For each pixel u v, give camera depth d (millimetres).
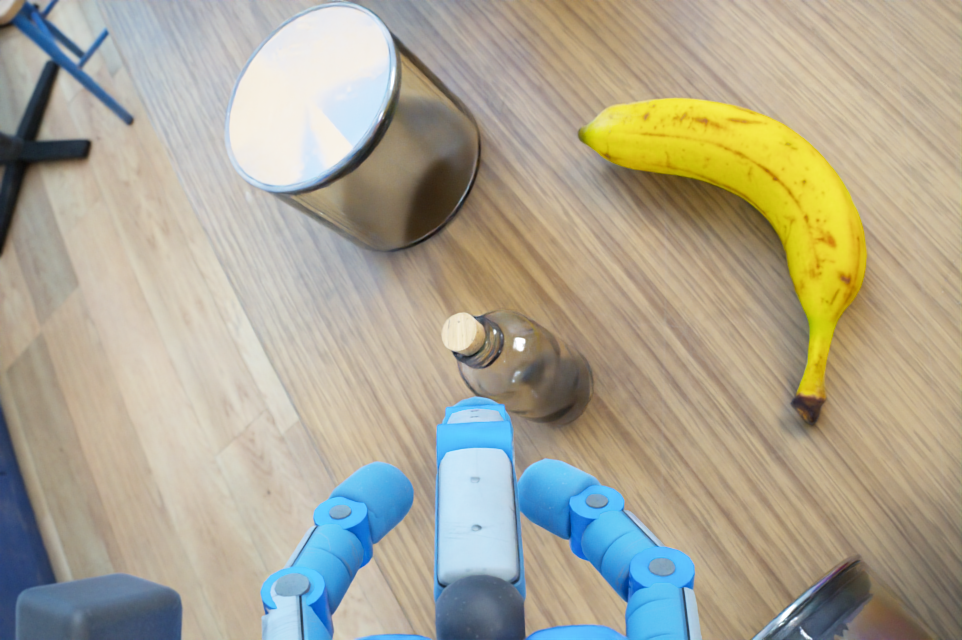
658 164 437
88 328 2200
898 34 425
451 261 504
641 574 248
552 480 286
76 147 2372
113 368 2123
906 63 420
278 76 466
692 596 241
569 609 426
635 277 455
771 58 452
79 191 2358
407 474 483
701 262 442
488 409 257
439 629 185
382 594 1663
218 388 1959
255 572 1797
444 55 544
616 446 437
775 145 401
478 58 532
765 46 455
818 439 397
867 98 425
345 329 524
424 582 462
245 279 568
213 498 1891
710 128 417
